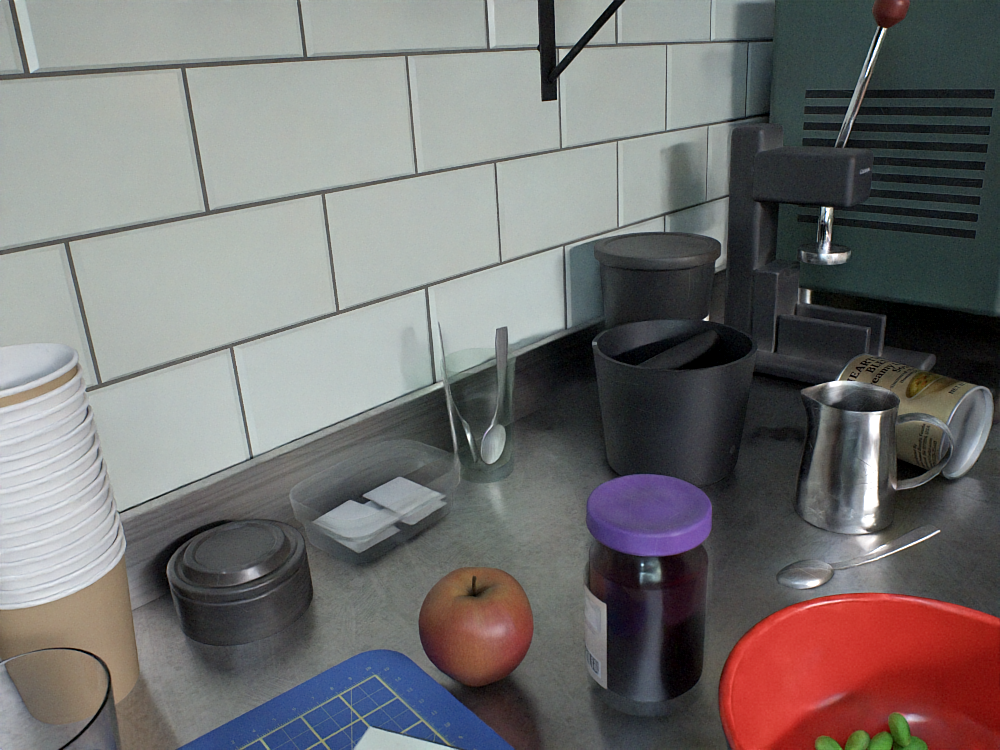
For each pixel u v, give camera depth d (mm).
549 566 607
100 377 554
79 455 444
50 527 431
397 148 695
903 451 692
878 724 427
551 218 861
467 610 462
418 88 697
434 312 767
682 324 768
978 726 408
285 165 621
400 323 739
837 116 970
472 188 769
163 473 599
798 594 559
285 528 597
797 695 428
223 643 539
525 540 642
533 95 802
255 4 575
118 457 572
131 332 560
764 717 414
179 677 513
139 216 547
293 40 603
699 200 1072
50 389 422
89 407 466
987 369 915
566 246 893
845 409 658
